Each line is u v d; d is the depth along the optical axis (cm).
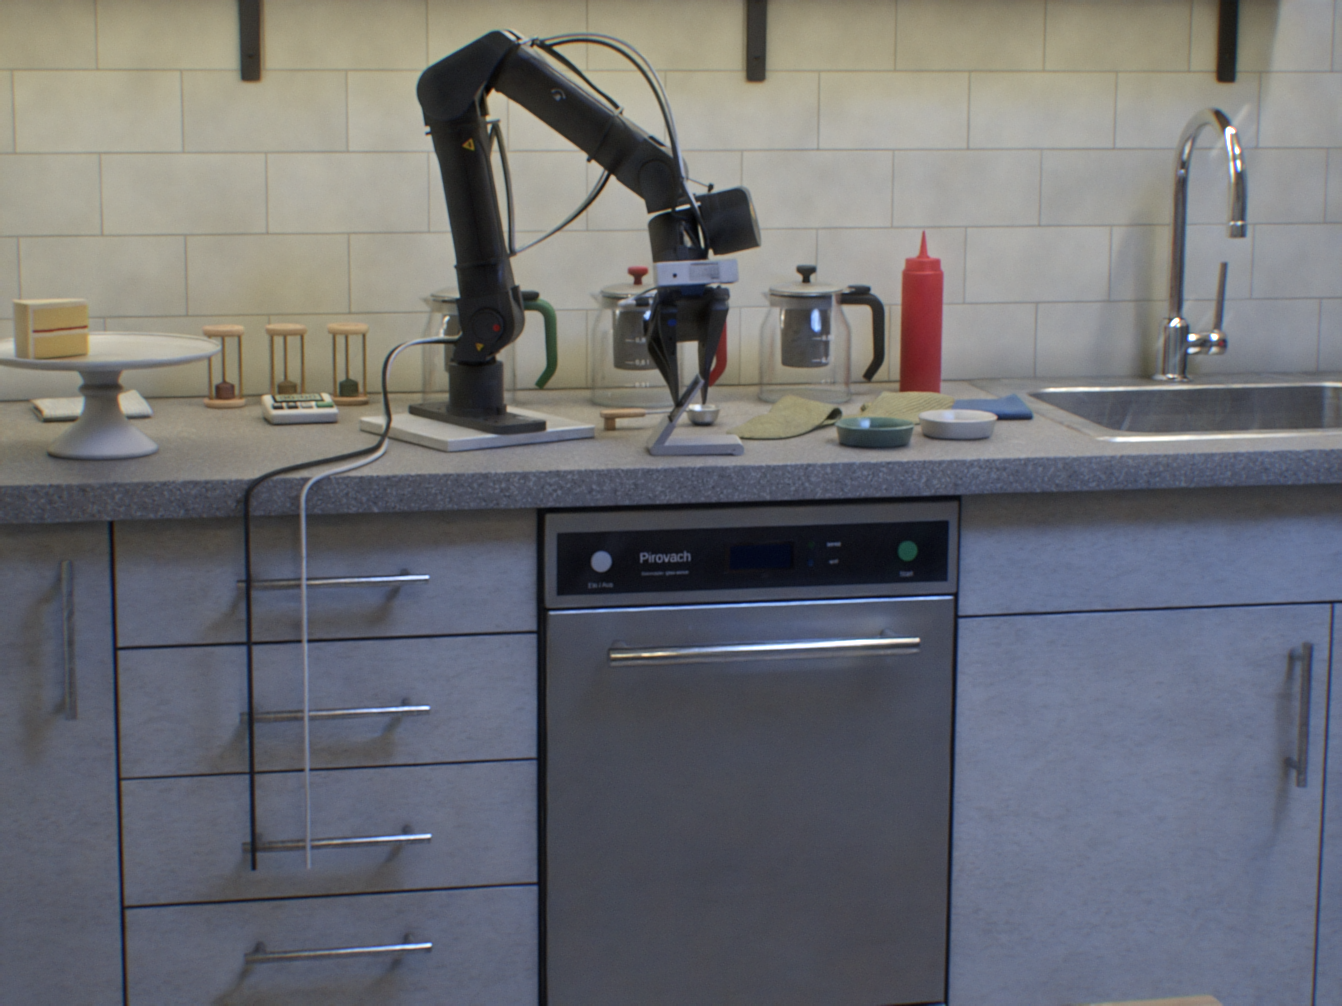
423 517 301.2
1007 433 326.6
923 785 317.0
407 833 304.0
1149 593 320.2
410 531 301.2
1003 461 309.5
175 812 301.1
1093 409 363.8
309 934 306.5
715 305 308.3
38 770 297.3
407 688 304.1
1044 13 365.2
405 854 307.2
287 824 303.9
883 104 362.8
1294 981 332.6
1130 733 322.7
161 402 346.6
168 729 299.4
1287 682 325.7
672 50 355.9
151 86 343.4
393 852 306.9
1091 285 373.0
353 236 351.6
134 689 297.9
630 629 306.7
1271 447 317.7
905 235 366.5
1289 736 326.9
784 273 364.0
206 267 348.5
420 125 351.0
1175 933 328.2
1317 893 332.0
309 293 351.7
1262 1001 332.1
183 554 296.5
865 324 367.4
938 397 337.0
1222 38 370.1
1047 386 364.8
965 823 320.3
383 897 307.6
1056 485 311.3
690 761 310.7
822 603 310.8
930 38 362.6
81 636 295.8
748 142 360.0
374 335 354.3
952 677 318.5
